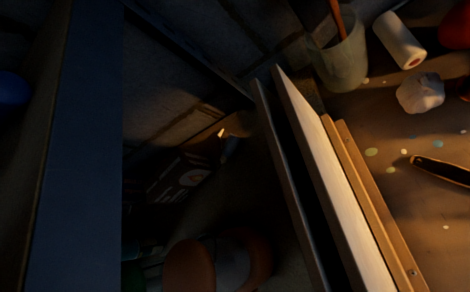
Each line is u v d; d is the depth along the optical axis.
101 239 0.123
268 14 0.325
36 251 0.100
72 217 0.116
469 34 0.268
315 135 0.225
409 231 0.291
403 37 0.318
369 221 0.270
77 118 0.141
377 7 0.359
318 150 0.200
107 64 0.179
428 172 0.290
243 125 0.502
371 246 0.222
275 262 0.386
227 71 0.398
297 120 0.184
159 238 0.555
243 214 0.448
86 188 0.128
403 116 0.324
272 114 0.217
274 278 0.381
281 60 0.419
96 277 0.114
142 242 0.514
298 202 0.171
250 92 0.459
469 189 0.267
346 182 0.278
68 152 0.128
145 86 0.399
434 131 0.299
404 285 0.238
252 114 0.494
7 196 0.148
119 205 0.139
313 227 0.175
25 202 0.117
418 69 0.327
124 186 0.572
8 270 0.106
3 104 0.170
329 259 0.175
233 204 0.468
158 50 0.337
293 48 0.398
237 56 0.385
